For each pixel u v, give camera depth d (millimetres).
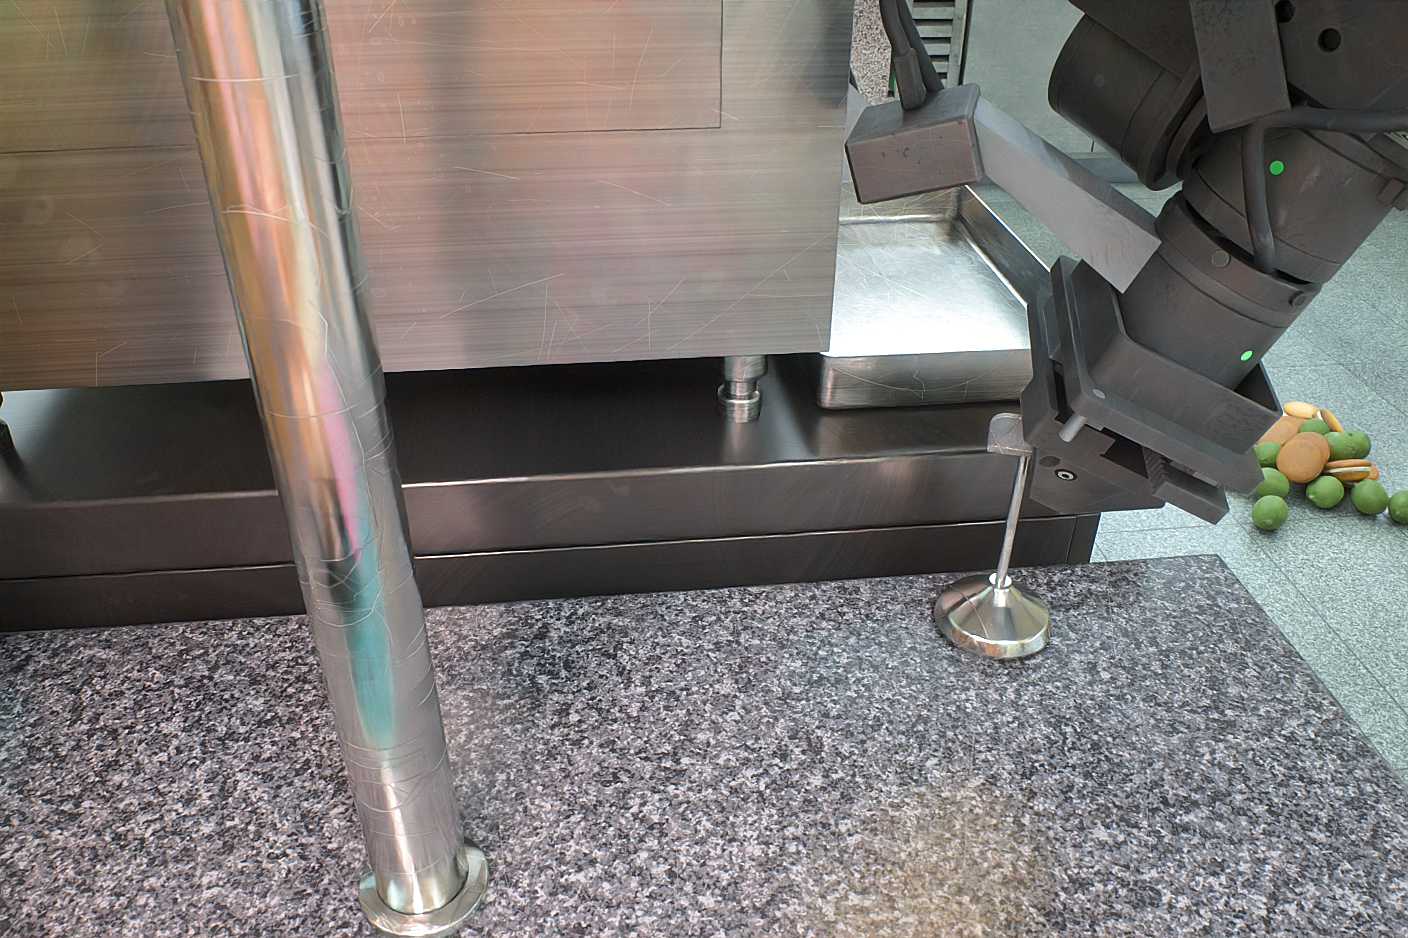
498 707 432
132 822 381
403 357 463
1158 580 502
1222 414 354
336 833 379
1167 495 367
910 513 515
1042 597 491
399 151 417
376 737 303
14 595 483
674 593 492
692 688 441
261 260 228
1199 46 307
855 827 383
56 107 393
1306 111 293
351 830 380
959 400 535
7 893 355
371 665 289
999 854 374
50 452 495
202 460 490
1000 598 460
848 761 409
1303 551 1969
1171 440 351
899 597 491
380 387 259
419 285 447
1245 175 314
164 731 418
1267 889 361
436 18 392
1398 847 375
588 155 426
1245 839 378
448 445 503
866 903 357
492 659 455
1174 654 459
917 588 496
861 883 364
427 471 484
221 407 531
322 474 256
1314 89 295
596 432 513
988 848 376
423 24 393
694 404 536
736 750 414
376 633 284
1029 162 355
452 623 474
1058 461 392
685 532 506
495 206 433
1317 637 1770
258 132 214
